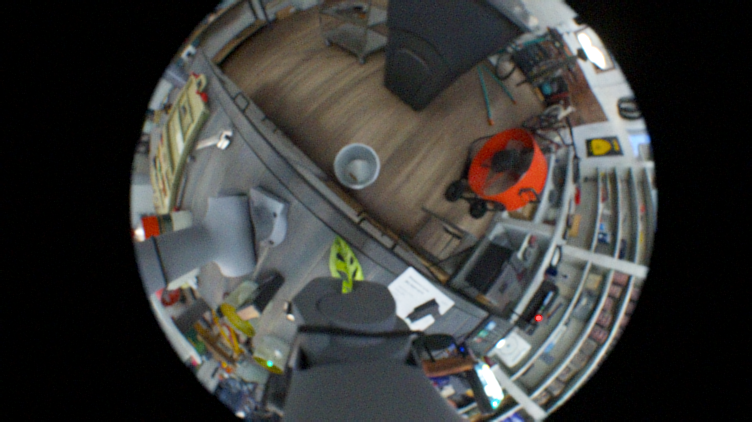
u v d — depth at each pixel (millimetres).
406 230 1223
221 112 154
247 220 136
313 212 245
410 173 1195
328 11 440
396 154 1158
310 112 966
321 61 911
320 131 1005
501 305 597
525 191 661
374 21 556
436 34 347
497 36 201
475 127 1325
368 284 115
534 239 894
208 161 161
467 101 1288
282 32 662
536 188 656
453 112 1253
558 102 1508
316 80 935
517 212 1242
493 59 1311
